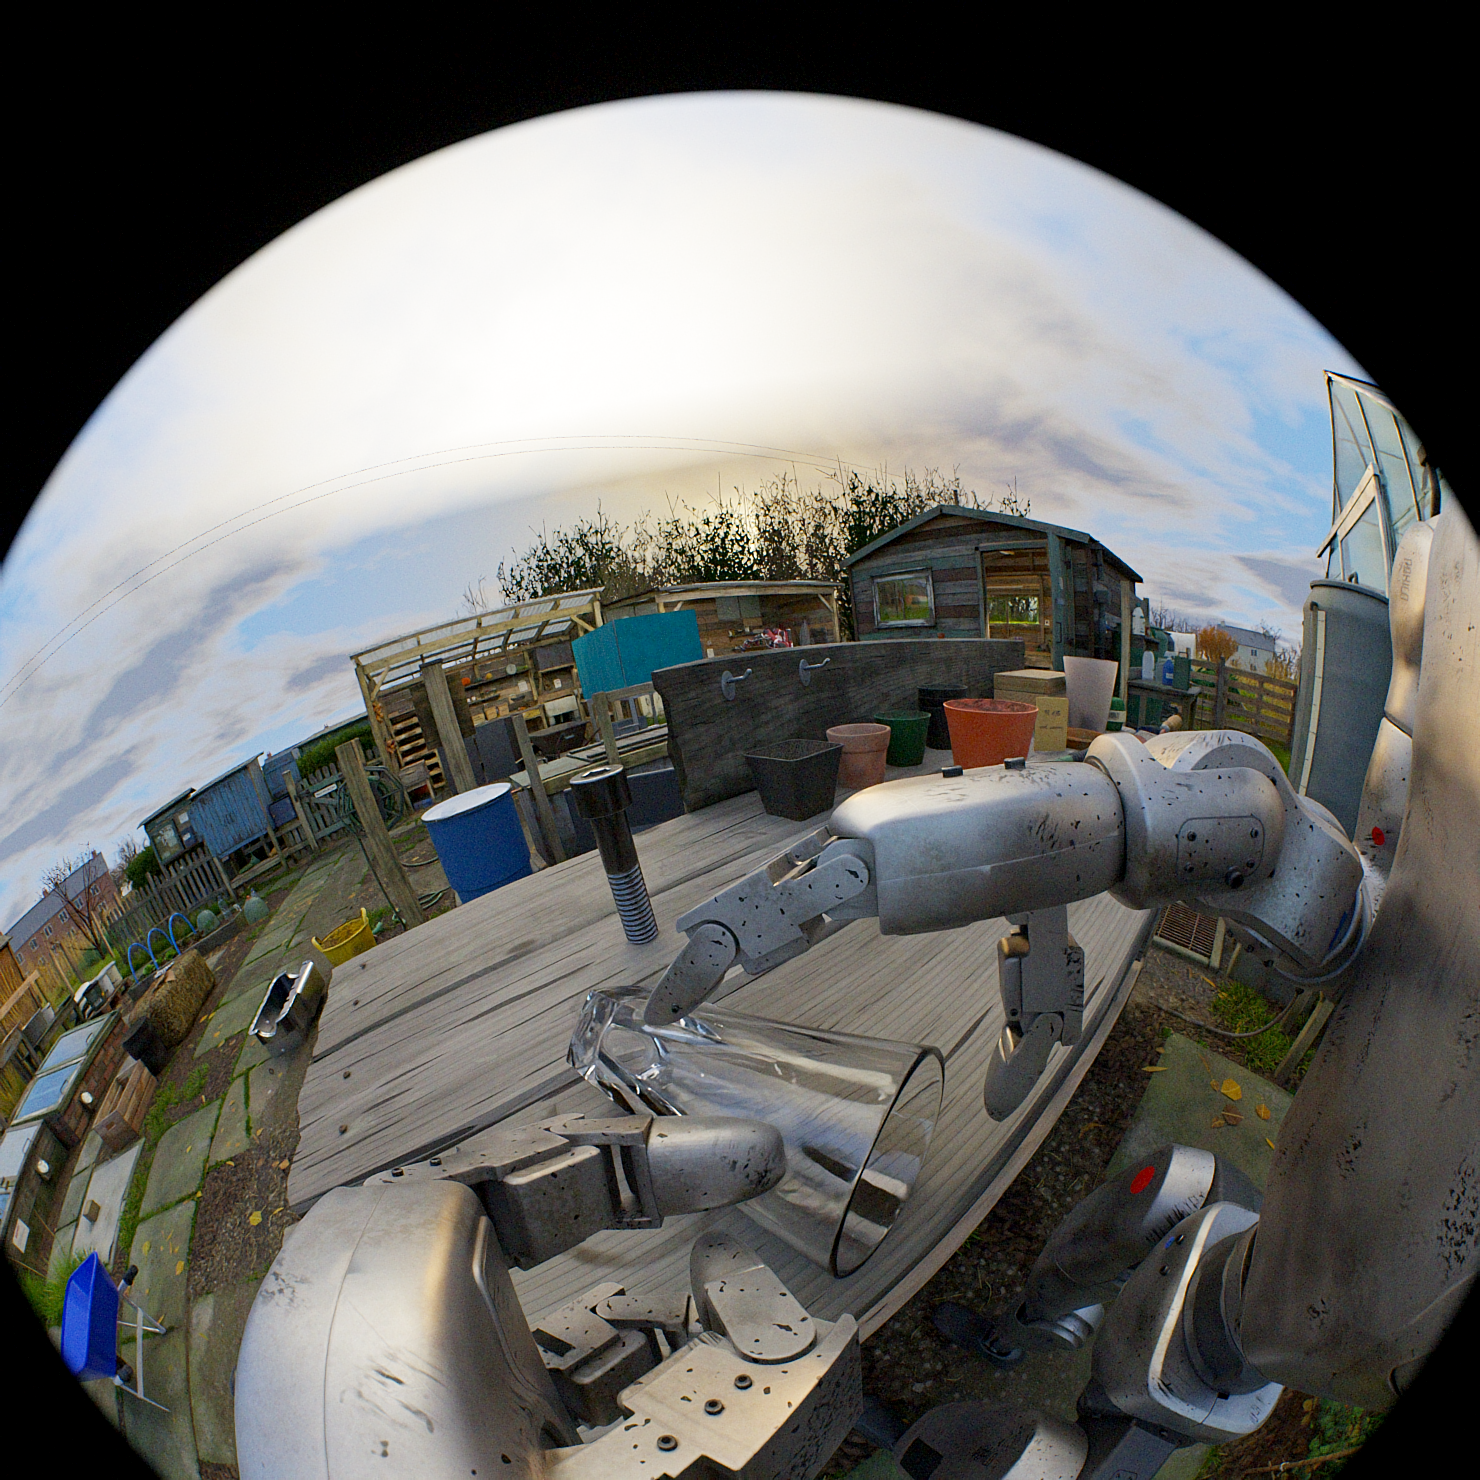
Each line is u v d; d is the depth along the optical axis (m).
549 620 6.046
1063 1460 0.088
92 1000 1.778
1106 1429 0.094
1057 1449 0.097
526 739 1.961
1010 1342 0.425
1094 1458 0.079
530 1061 0.268
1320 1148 0.063
